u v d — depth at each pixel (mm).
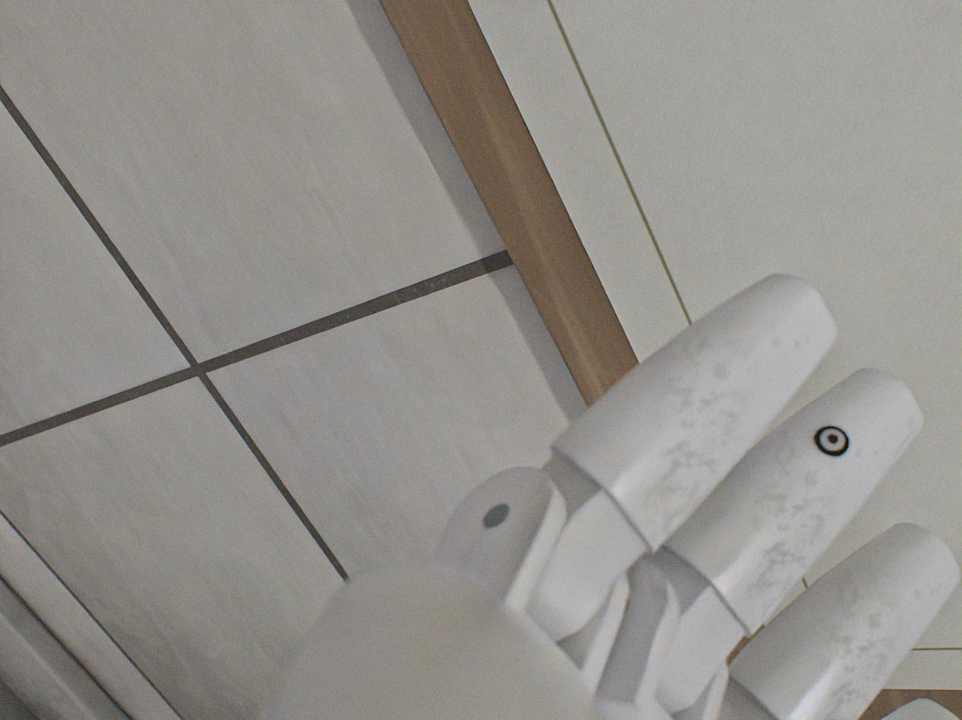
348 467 271
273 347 255
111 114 227
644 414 71
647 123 159
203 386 279
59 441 336
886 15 134
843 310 164
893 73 138
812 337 75
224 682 401
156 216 242
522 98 166
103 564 382
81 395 311
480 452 242
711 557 80
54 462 347
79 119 232
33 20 219
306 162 209
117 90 221
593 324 190
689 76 151
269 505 301
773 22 141
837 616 89
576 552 69
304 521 300
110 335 283
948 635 198
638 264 177
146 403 297
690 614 80
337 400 255
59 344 298
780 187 156
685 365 72
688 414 70
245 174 219
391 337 231
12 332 306
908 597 89
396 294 223
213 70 205
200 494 316
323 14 185
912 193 147
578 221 177
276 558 319
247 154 215
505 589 62
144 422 304
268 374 261
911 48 135
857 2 135
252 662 377
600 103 161
